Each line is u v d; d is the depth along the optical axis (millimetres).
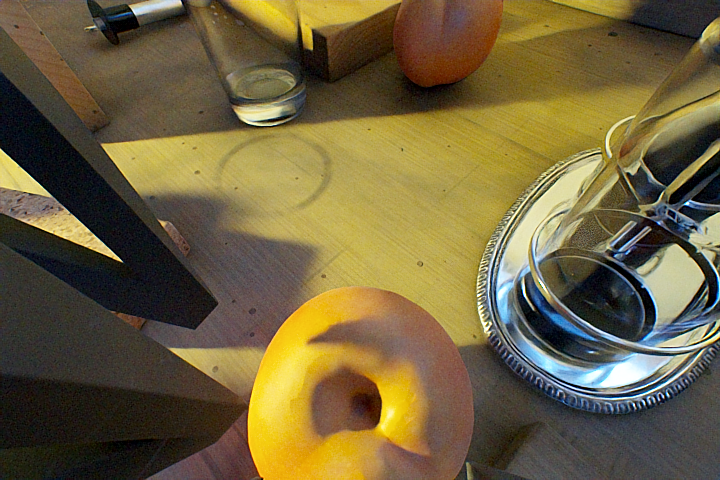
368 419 102
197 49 346
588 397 154
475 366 170
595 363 165
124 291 85
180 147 267
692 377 159
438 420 94
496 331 172
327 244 213
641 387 157
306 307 118
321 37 281
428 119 276
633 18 334
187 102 299
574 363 165
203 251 213
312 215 226
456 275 198
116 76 322
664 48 313
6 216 80
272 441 98
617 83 290
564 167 232
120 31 346
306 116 284
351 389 102
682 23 316
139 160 260
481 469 74
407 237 214
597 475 130
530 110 277
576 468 131
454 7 236
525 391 163
